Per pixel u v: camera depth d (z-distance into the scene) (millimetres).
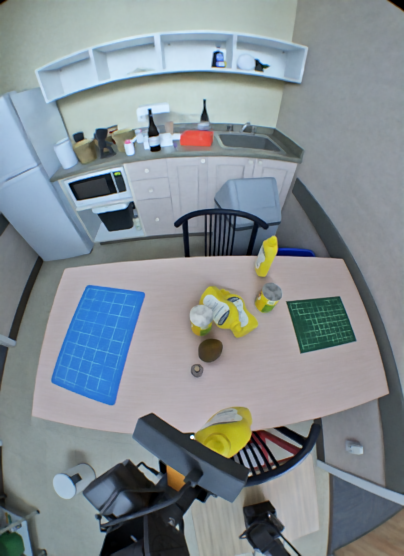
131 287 767
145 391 580
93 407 549
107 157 1063
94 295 750
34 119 700
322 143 782
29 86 629
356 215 700
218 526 379
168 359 631
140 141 1173
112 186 1238
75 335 667
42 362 614
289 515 378
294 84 774
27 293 1592
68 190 1206
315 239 1091
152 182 1238
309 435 450
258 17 411
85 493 124
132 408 553
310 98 705
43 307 1552
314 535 644
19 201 1057
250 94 1000
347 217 766
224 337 664
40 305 1563
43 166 944
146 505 131
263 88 939
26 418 1070
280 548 209
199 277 783
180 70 699
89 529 700
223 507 415
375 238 611
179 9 384
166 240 1884
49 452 967
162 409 554
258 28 492
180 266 811
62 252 1682
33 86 645
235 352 638
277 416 532
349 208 736
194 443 161
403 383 469
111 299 739
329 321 677
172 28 518
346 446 717
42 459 930
